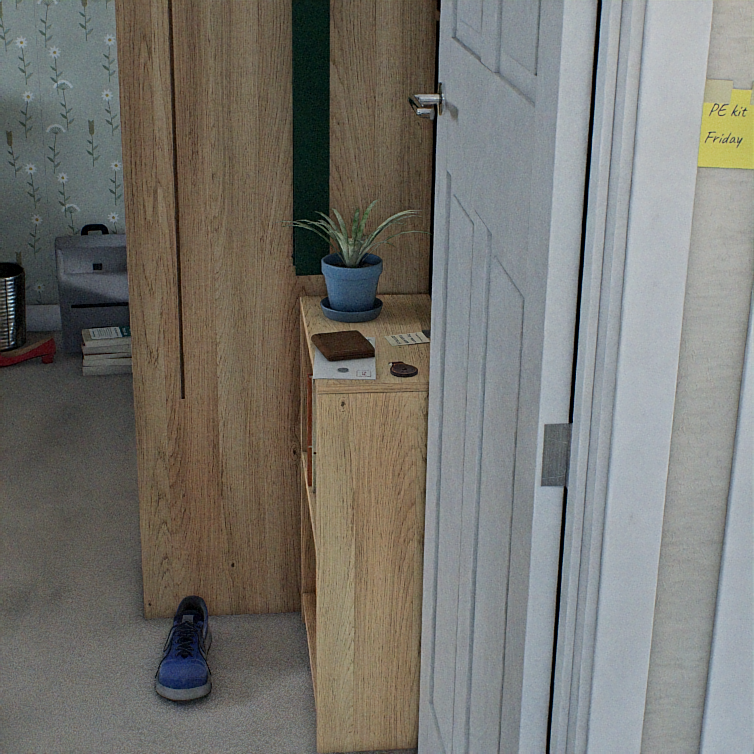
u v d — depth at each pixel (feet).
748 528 4.964
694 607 5.110
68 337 15.592
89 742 8.969
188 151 9.202
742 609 5.081
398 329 8.924
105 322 15.447
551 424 5.165
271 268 9.544
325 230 9.034
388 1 9.003
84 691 9.499
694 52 4.340
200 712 9.294
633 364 4.691
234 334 9.682
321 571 8.439
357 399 8.070
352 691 8.761
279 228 9.452
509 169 5.570
